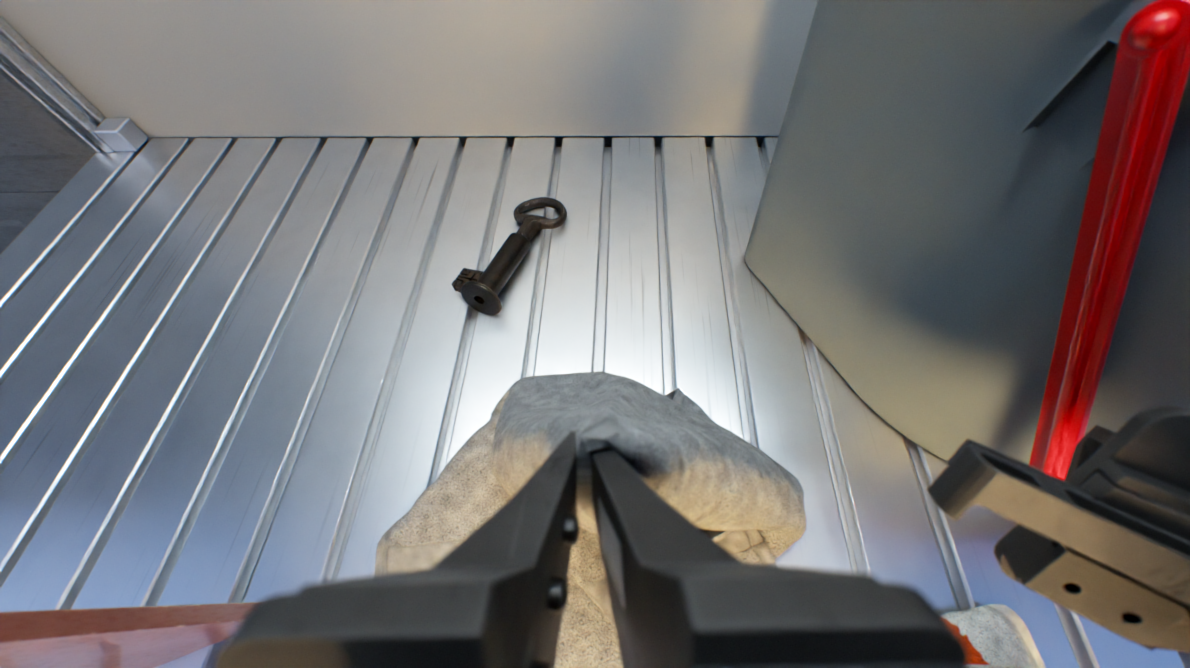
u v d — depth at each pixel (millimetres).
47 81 458
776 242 338
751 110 454
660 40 402
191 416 341
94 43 435
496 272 366
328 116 490
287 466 322
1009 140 177
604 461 103
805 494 292
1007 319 207
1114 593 105
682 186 445
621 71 428
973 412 251
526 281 393
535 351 370
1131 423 107
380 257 415
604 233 434
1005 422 241
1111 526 96
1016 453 255
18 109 677
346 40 418
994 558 269
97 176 495
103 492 314
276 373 357
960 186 201
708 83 433
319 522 297
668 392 346
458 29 404
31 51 440
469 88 452
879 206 243
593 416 140
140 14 409
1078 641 251
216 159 503
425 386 345
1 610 279
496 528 78
